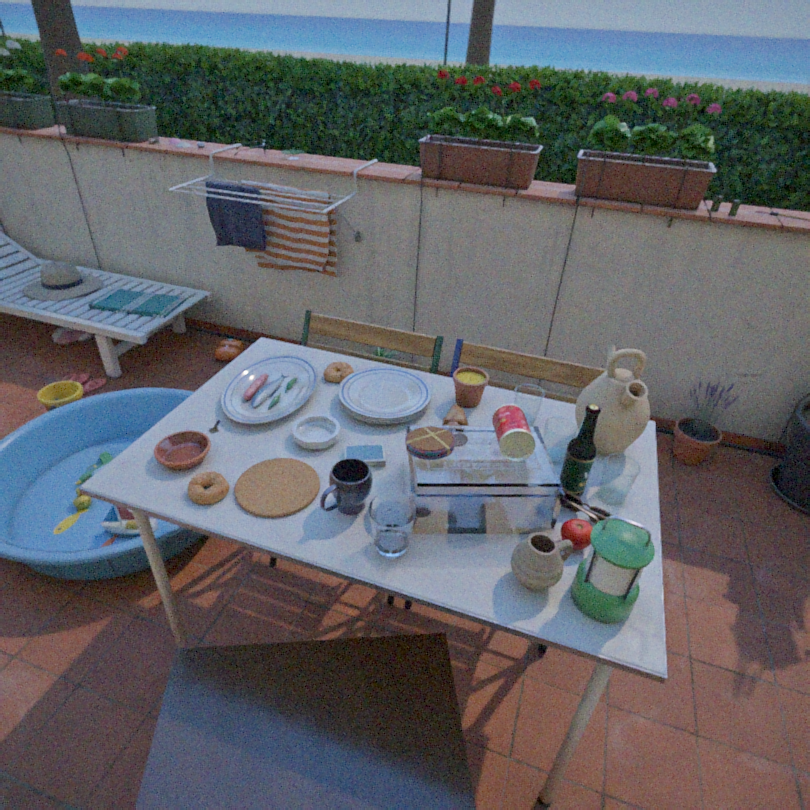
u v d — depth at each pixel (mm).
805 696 1637
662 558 2045
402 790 1009
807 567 2036
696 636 1786
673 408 2621
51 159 3061
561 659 1704
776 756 1497
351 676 1180
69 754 1437
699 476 2431
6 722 1495
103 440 2451
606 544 909
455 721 1112
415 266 2676
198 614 1784
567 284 2477
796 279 2168
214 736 1072
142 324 2772
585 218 2306
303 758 1046
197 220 2953
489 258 2533
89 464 2329
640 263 2328
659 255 2287
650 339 2484
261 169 2675
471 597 1006
